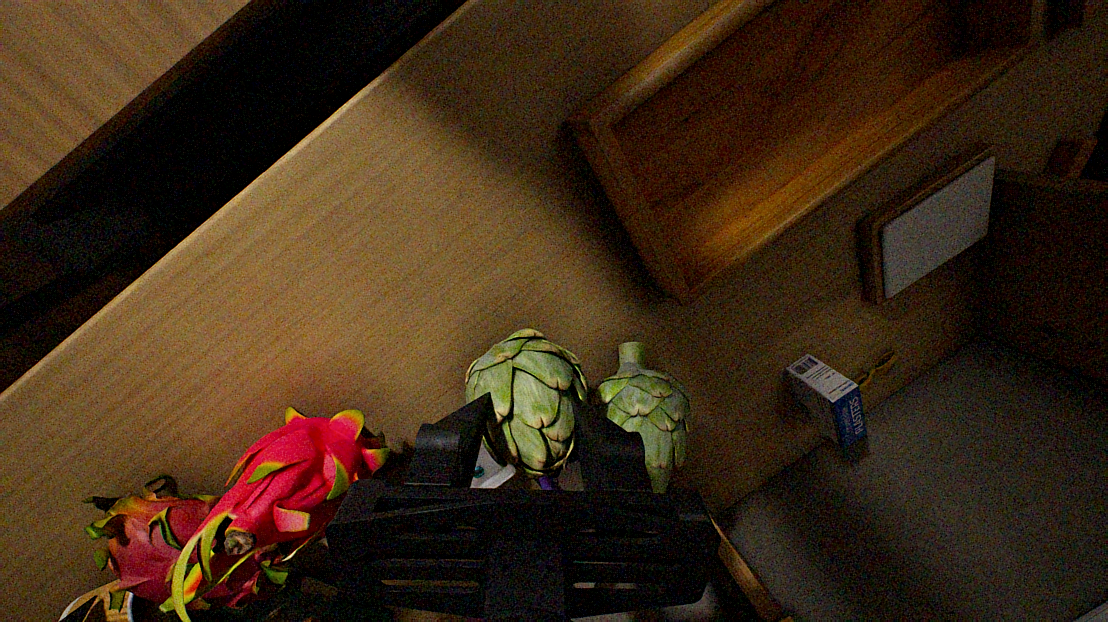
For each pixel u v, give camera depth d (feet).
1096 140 1.358
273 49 2.216
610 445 0.656
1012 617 1.270
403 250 0.982
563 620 0.437
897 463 1.679
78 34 0.706
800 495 1.792
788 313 1.429
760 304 1.374
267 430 1.100
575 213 1.055
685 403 1.136
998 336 1.727
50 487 1.013
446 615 1.695
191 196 2.528
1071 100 1.333
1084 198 1.184
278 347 1.007
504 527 0.531
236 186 2.930
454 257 1.023
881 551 1.532
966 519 1.465
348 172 0.877
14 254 2.769
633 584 1.925
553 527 0.534
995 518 1.428
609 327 1.249
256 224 0.875
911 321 1.636
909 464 1.656
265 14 0.842
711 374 1.465
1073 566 1.271
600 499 0.589
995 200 1.393
